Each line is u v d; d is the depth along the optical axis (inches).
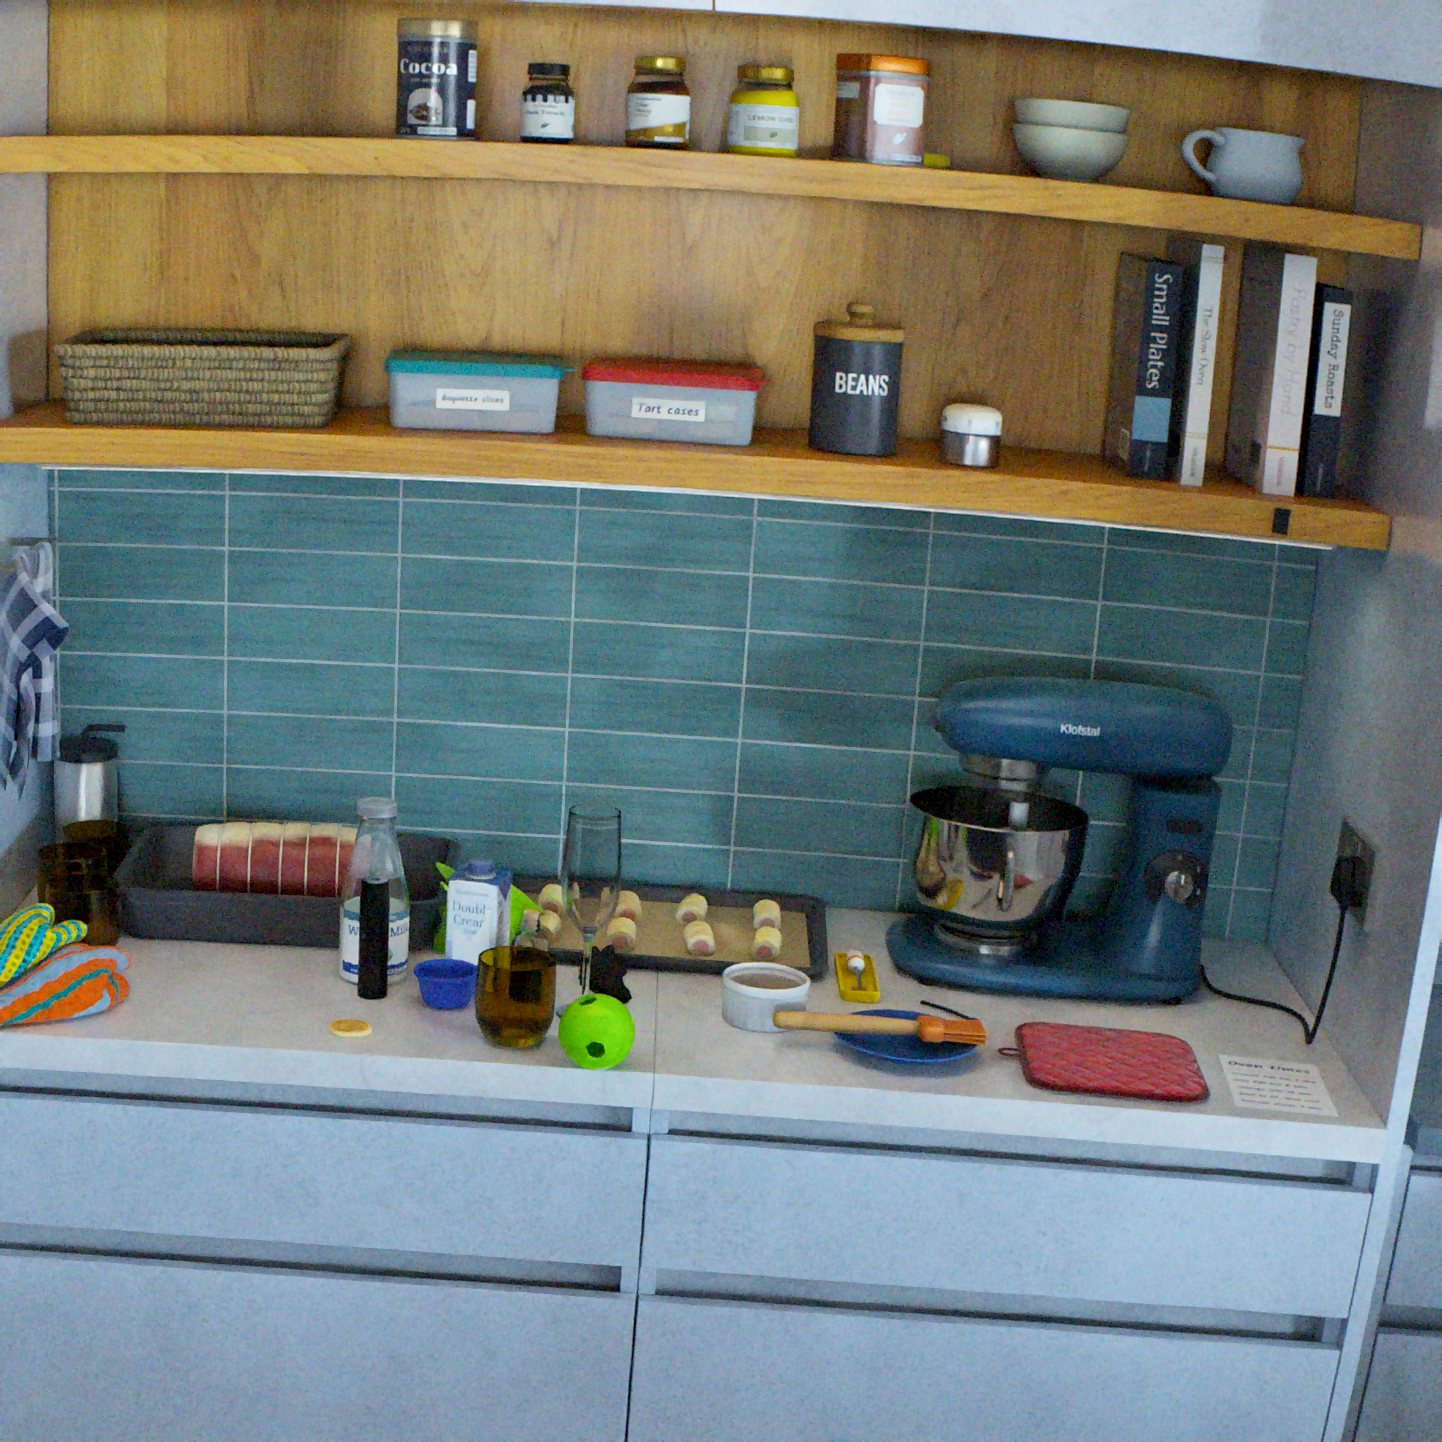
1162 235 101.46
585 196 103.90
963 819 110.21
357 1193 100.16
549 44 101.17
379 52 102.10
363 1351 103.16
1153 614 108.69
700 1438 103.13
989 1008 104.34
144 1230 101.93
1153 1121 94.51
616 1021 94.57
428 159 93.63
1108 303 103.09
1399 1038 92.78
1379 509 96.31
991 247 102.71
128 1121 99.95
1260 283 97.71
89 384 100.26
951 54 99.28
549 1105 99.62
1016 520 107.69
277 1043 98.03
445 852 115.65
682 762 114.32
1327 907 103.98
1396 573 94.46
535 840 116.73
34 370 107.44
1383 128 94.53
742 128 95.97
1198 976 106.05
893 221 102.77
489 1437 104.21
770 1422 102.45
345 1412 104.47
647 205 103.76
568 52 101.23
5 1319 104.42
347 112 103.40
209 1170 100.46
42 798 116.51
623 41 100.76
